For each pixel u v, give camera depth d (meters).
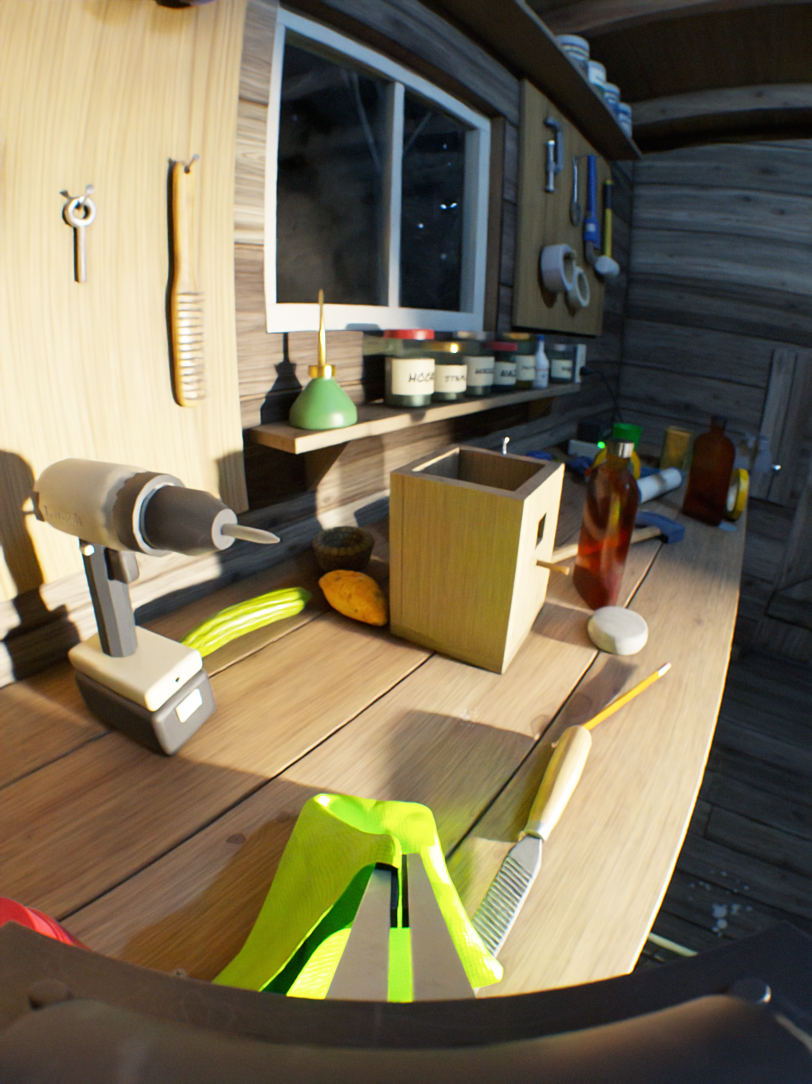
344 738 0.388
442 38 0.601
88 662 0.342
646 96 1.118
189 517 0.254
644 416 1.846
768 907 0.819
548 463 0.507
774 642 1.796
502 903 0.245
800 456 1.479
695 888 0.924
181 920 0.221
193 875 0.254
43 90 0.241
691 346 1.634
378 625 0.529
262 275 0.530
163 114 0.343
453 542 0.449
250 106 0.428
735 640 1.833
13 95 0.222
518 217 0.936
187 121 0.366
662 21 0.725
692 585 0.642
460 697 0.441
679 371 1.696
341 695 0.438
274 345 0.579
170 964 0.192
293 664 0.475
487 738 0.393
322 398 0.563
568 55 0.706
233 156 0.424
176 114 0.353
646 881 0.258
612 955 0.212
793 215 1.213
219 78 0.368
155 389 0.450
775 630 1.783
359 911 0.095
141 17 0.270
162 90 0.329
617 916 0.237
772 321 1.404
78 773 0.310
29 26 0.196
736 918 0.817
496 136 0.838
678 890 0.929
